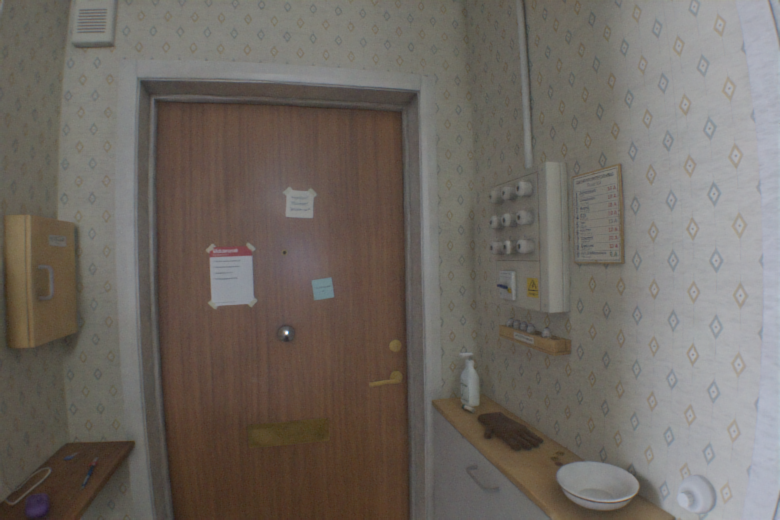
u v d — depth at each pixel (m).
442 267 1.505
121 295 1.249
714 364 0.643
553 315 1.089
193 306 1.473
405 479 1.653
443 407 1.359
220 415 1.492
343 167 1.599
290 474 1.548
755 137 0.564
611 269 0.884
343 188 1.598
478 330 1.520
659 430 0.751
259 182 1.527
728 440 0.608
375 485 1.624
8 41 0.898
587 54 0.924
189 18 1.305
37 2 1.008
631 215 0.825
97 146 1.242
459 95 1.523
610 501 0.704
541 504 0.799
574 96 0.979
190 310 1.470
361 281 1.614
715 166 0.636
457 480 1.229
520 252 1.070
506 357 1.329
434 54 1.501
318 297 1.574
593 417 0.937
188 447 1.464
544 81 1.094
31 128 1.050
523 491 0.866
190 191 1.471
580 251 0.972
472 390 1.354
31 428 1.006
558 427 1.066
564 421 1.042
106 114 1.248
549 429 1.105
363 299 1.615
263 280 1.529
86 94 1.232
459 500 1.214
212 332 1.487
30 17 0.985
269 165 1.535
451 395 1.512
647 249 0.787
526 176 1.089
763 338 0.550
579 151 0.973
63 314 1.104
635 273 0.818
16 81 0.958
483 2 1.403
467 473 1.073
